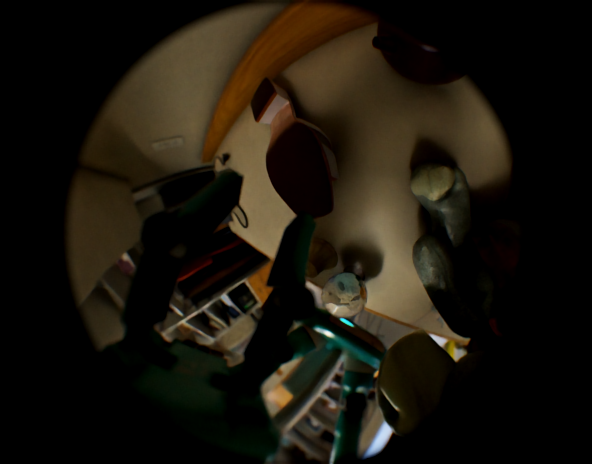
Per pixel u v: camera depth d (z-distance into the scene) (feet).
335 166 0.304
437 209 0.181
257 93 0.336
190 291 2.267
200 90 0.278
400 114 0.179
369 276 0.564
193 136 0.780
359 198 0.449
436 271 0.165
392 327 2.499
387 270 0.470
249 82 0.330
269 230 1.132
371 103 0.217
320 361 1.226
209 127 0.728
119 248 0.370
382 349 0.708
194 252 2.330
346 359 0.924
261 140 0.668
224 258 3.072
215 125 0.687
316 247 0.694
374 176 0.363
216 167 1.623
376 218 0.430
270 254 1.387
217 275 2.870
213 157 1.562
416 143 0.196
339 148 0.401
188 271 2.076
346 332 0.940
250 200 1.152
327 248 0.670
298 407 0.416
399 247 0.393
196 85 0.225
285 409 0.394
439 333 0.244
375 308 0.608
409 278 0.388
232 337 3.664
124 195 0.526
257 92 0.333
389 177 0.324
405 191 0.301
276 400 1.979
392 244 0.414
